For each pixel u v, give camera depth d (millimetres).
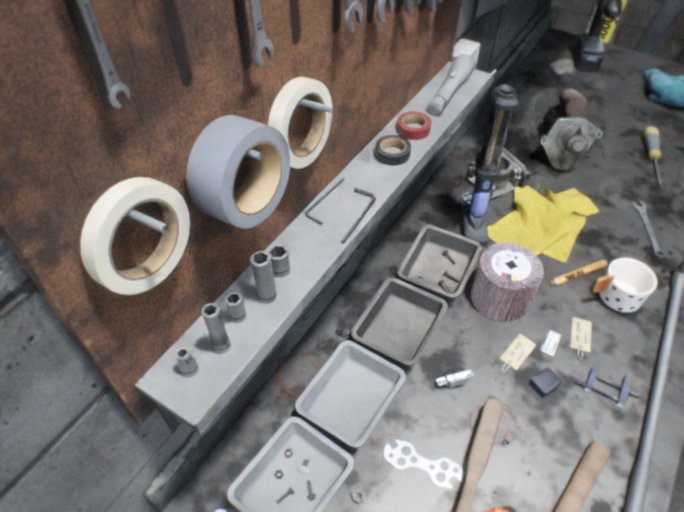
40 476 573
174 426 787
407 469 855
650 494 828
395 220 1217
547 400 933
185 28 471
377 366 945
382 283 1100
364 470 853
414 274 1111
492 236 1186
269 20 564
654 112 1505
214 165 521
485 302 1022
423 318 1040
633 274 1065
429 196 1271
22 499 563
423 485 838
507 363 980
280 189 609
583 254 1154
